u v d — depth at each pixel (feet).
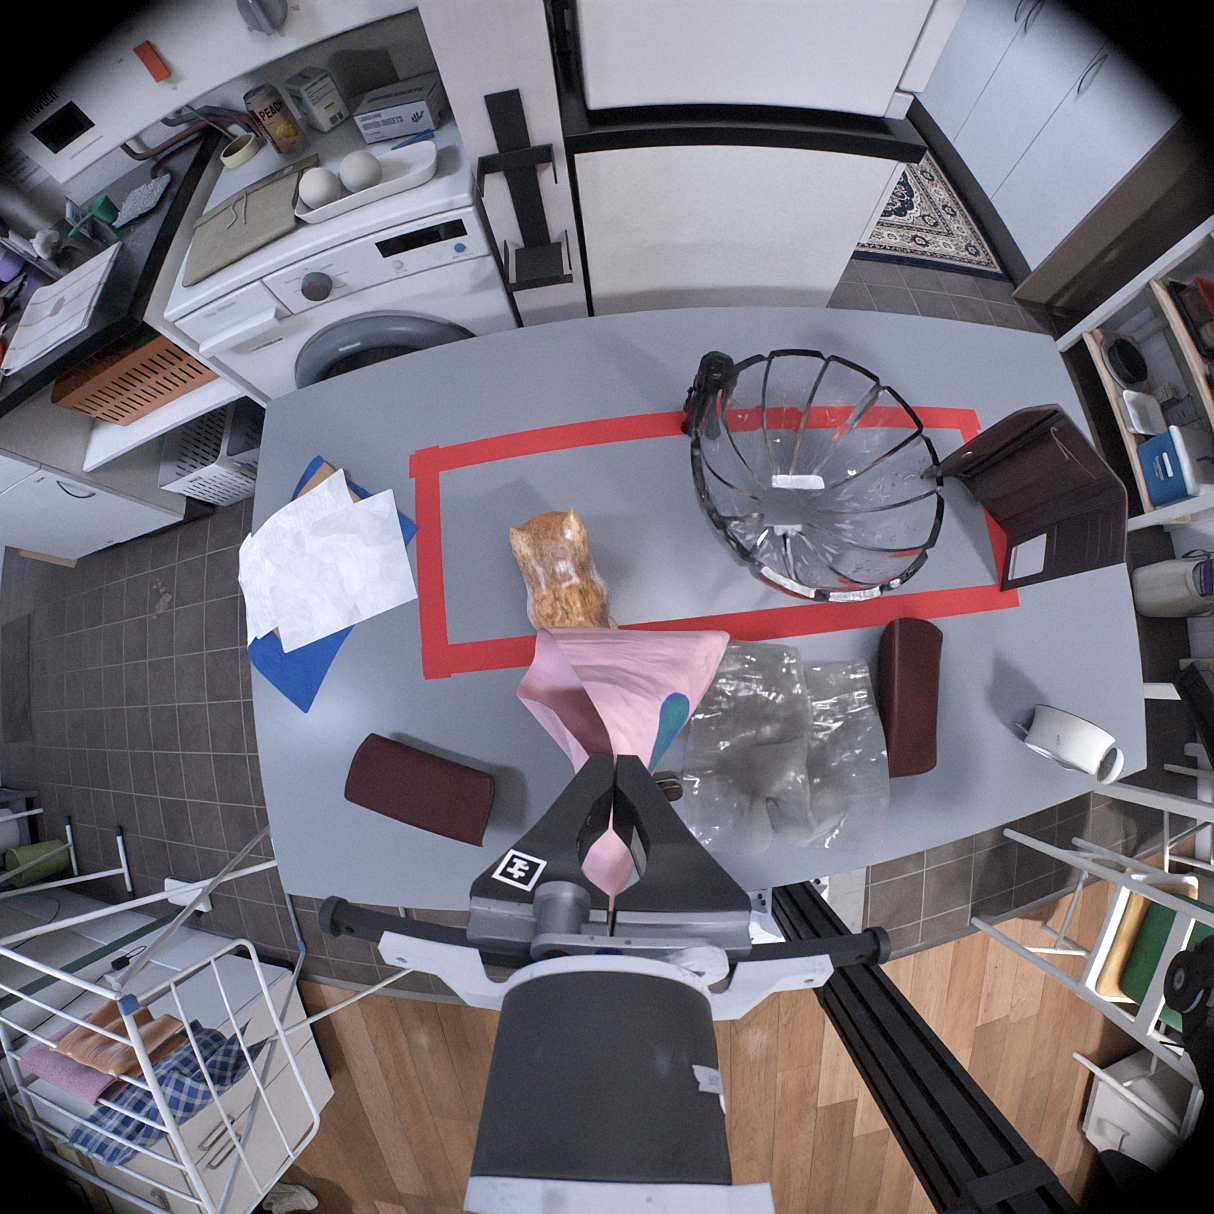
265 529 1.726
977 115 3.364
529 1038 0.248
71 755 4.464
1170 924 1.853
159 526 4.031
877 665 1.557
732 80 1.201
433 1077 3.788
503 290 2.225
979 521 1.574
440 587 1.679
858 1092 3.471
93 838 4.324
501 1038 0.265
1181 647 3.626
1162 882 2.149
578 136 1.400
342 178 1.433
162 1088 1.429
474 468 1.714
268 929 4.057
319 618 1.694
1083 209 2.721
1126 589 1.489
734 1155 3.472
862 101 1.217
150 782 4.316
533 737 1.612
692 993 0.291
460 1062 3.798
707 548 1.633
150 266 1.537
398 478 1.733
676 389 1.695
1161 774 3.513
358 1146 3.707
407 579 1.690
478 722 1.628
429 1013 3.876
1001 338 1.637
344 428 1.778
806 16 0.908
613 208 1.839
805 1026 3.629
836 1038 3.582
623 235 2.032
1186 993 0.600
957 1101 0.651
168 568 4.545
